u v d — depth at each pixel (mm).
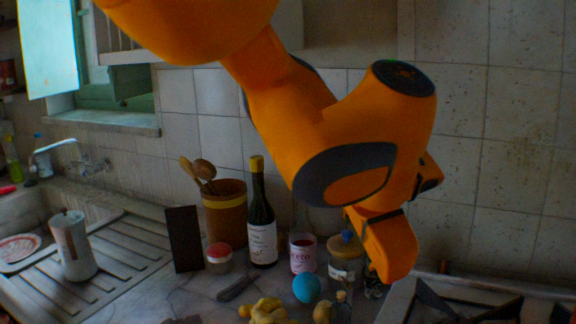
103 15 873
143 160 1270
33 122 1627
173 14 187
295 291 770
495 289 641
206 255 888
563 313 513
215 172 880
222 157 1091
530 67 654
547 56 631
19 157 1827
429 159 500
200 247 893
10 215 1348
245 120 1015
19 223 1386
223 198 932
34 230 1449
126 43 952
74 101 1669
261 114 418
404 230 484
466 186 785
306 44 880
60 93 1596
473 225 800
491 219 775
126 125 1247
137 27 196
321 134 358
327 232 993
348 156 351
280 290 826
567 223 691
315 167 351
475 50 698
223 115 1046
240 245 989
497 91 700
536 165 698
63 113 1583
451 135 772
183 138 1145
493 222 775
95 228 1120
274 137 395
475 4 671
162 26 193
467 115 743
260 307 721
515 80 676
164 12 185
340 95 867
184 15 189
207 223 977
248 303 786
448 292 659
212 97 1046
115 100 1101
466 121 748
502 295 628
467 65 715
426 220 852
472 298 634
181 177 1199
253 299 799
